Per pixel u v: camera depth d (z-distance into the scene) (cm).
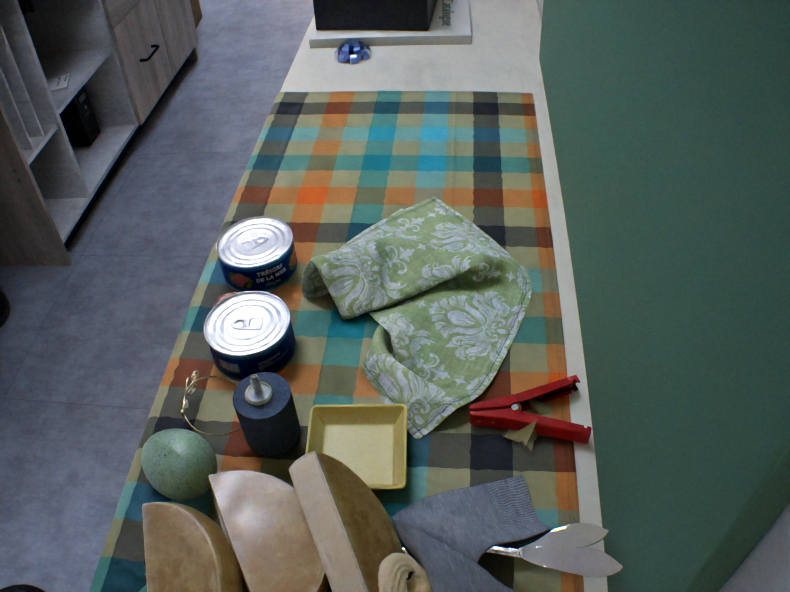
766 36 25.3
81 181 225.3
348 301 70.9
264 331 66.6
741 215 28.6
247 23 348.2
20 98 193.4
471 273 74.7
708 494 31.4
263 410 57.6
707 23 32.0
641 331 45.5
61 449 171.1
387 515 54.1
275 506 51.8
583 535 52.2
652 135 43.0
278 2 366.1
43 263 221.4
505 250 78.3
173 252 222.2
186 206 239.0
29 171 194.5
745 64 27.6
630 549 45.2
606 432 55.2
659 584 38.0
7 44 180.4
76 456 169.5
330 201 86.4
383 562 49.2
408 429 62.5
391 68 110.6
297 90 107.2
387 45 116.7
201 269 215.6
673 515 36.5
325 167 91.6
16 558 150.1
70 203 228.9
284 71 305.4
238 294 70.1
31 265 222.6
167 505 50.5
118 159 260.6
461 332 70.1
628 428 48.0
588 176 66.2
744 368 28.0
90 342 196.7
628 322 49.2
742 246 28.5
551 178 87.7
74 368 190.0
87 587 145.1
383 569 48.5
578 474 58.6
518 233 80.4
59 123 208.7
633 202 48.2
